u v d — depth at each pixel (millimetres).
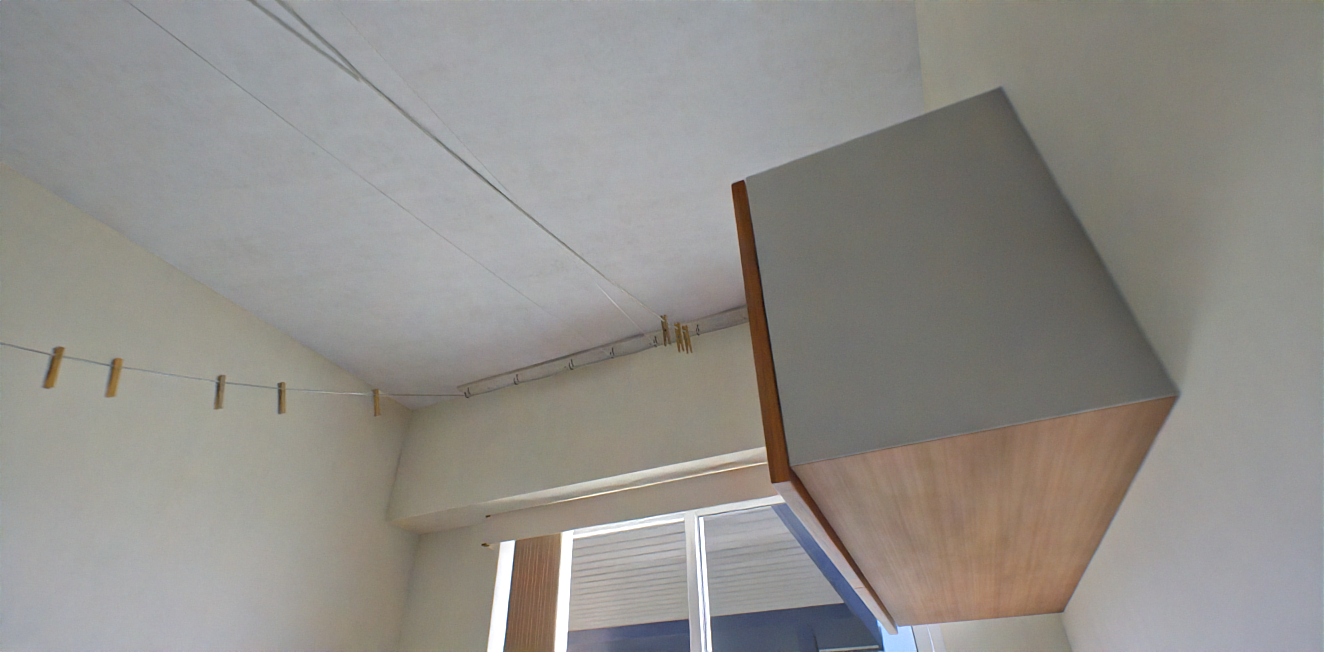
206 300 1549
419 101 1136
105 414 1290
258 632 1465
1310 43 258
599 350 1803
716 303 1649
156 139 1196
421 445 2000
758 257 699
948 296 574
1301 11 258
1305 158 277
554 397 1859
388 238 1429
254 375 1618
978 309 555
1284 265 309
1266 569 403
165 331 1441
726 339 1697
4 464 1126
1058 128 550
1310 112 268
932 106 1085
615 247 1465
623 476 1622
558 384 1880
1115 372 481
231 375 1561
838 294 627
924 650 1346
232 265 1497
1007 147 632
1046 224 570
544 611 1647
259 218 1371
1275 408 348
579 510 1719
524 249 1466
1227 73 313
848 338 596
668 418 1643
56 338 1245
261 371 1639
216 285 1558
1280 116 285
